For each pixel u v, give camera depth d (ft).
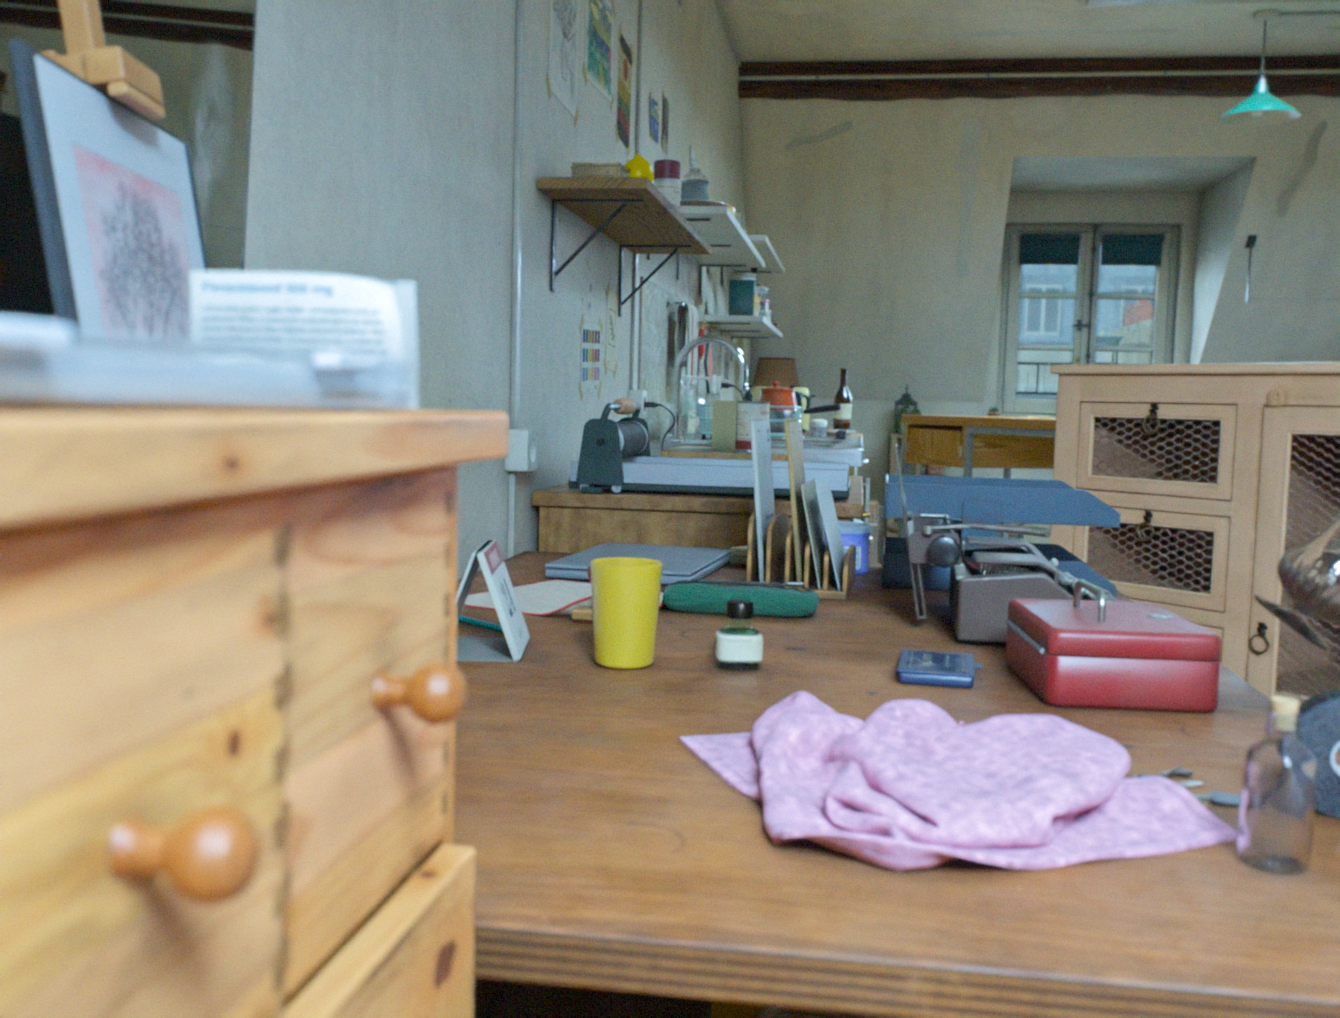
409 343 1.894
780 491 7.605
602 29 9.278
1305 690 7.181
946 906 2.304
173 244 2.983
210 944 1.226
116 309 2.574
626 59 10.219
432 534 1.864
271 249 4.263
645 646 4.272
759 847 2.586
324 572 1.489
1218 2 15.302
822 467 8.467
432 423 1.684
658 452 11.332
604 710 3.696
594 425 7.688
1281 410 7.211
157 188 2.924
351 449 1.419
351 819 1.599
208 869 1.027
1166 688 3.845
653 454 11.340
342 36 4.766
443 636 1.932
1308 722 2.872
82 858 1.015
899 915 2.258
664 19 12.013
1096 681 3.857
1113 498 8.067
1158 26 16.473
